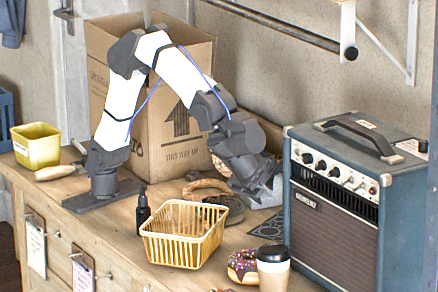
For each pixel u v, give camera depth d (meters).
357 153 2.293
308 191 2.415
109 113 2.741
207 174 2.998
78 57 4.078
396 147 2.318
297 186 2.445
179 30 3.051
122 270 2.688
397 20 2.653
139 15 3.162
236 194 2.883
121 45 2.615
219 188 2.918
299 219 2.464
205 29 3.345
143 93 2.869
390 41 2.688
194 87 2.514
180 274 2.512
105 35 2.970
